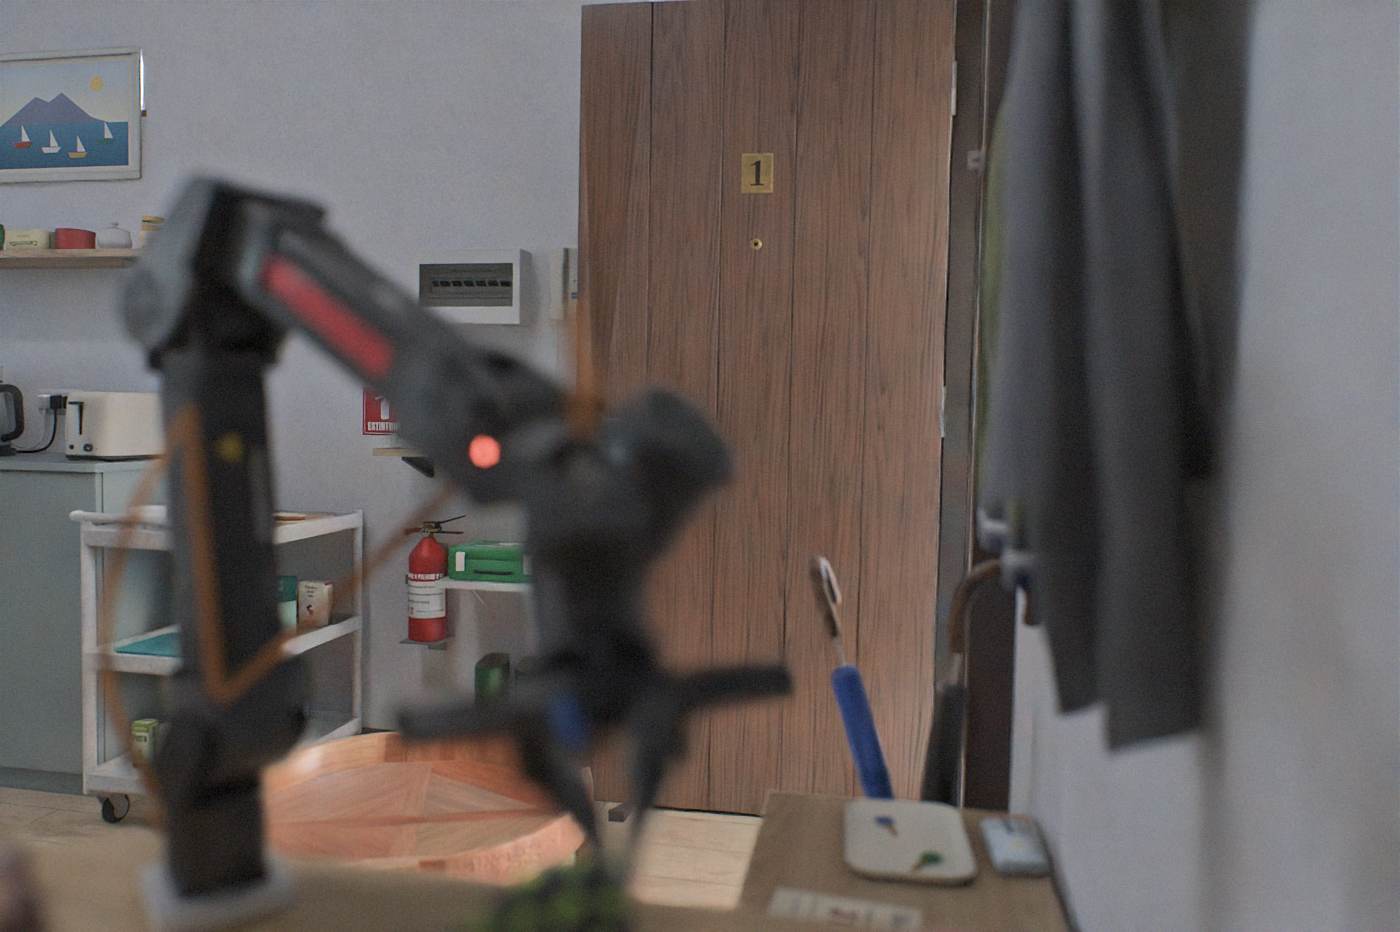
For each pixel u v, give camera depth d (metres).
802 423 2.524
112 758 2.638
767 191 2.510
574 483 0.376
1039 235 0.665
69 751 2.611
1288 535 0.500
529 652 0.409
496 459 0.470
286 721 0.622
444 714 0.416
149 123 3.015
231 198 0.571
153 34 2.999
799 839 1.161
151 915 0.601
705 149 2.532
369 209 2.887
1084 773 0.987
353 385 2.920
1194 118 0.681
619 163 2.570
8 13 3.095
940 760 1.304
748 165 2.514
